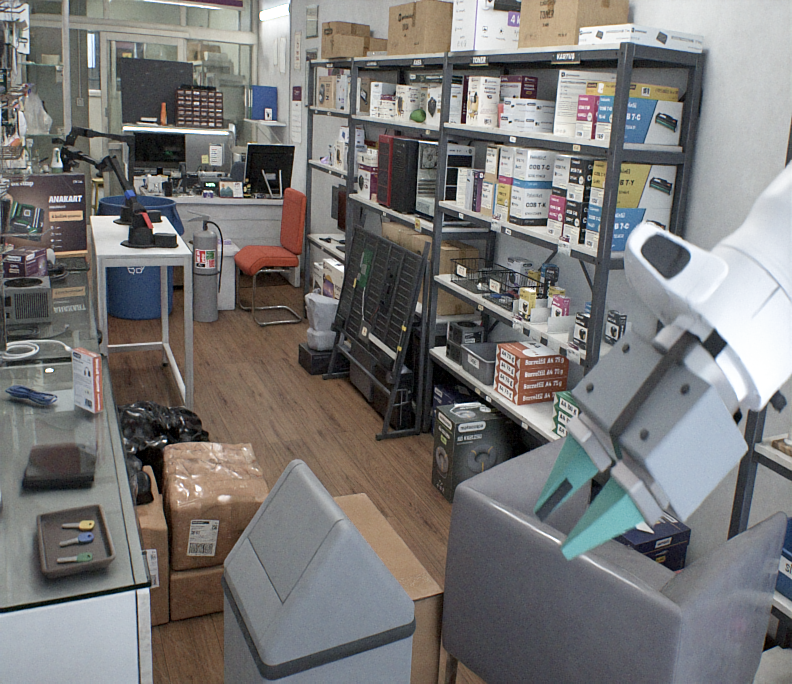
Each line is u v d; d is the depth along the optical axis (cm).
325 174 703.4
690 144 293.2
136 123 857.9
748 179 273.6
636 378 51.1
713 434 46.6
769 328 47.0
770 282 47.2
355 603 158.8
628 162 297.0
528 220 340.6
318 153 719.3
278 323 620.4
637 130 286.8
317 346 516.5
